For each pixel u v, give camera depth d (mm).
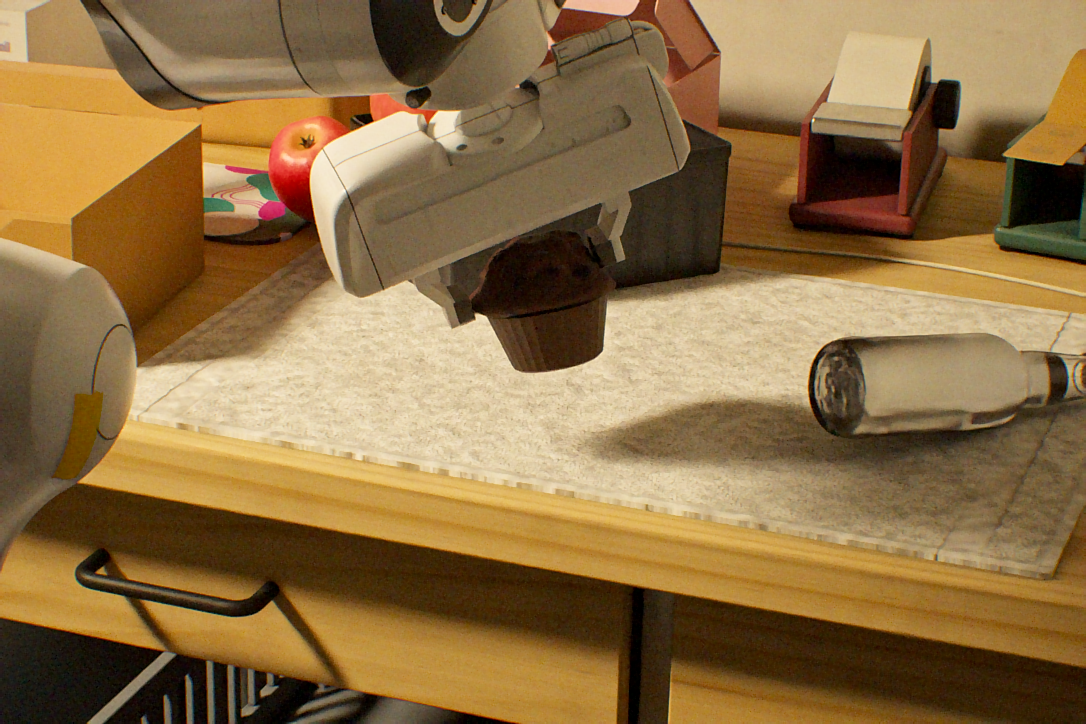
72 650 2244
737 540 1381
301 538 1521
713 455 1472
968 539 1378
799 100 2083
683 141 1423
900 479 1447
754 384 1572
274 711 2238
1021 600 1333
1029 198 1844
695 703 1466
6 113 1742
